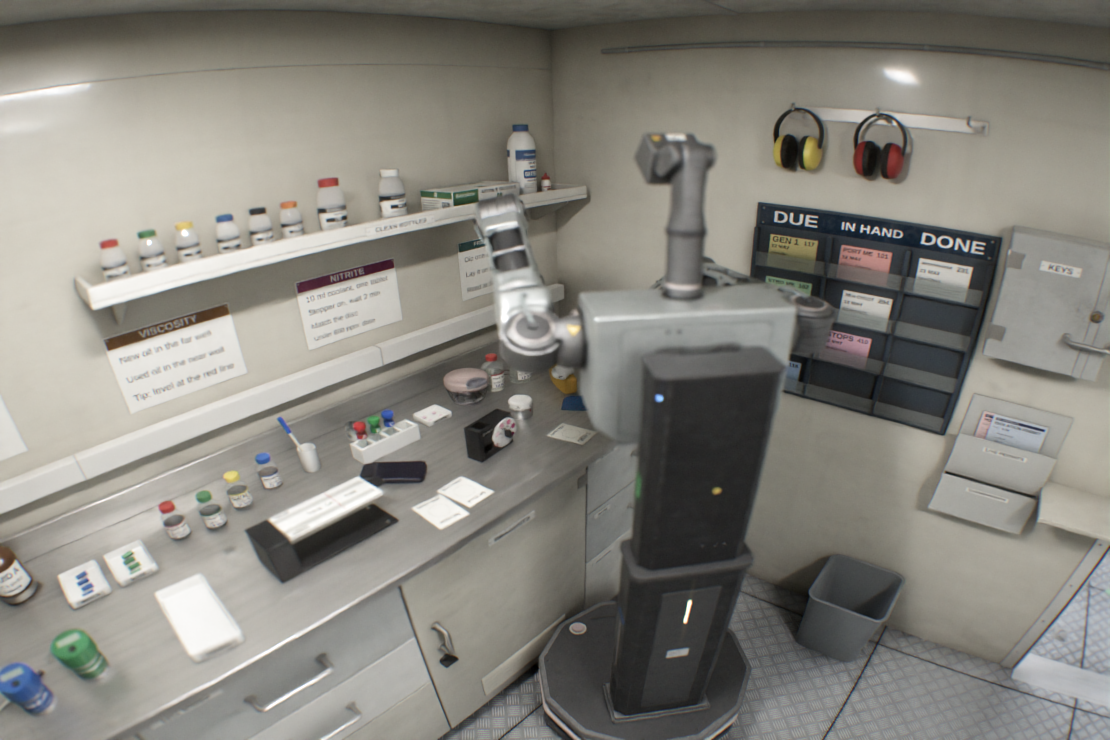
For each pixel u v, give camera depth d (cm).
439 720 132.8
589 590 172.4
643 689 120.1
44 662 73.0
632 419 98.6
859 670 156.2
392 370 166.4
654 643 110.3
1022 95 99.9
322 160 130.8
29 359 93.2
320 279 140.3
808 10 121.6
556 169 191.4
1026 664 142.8
